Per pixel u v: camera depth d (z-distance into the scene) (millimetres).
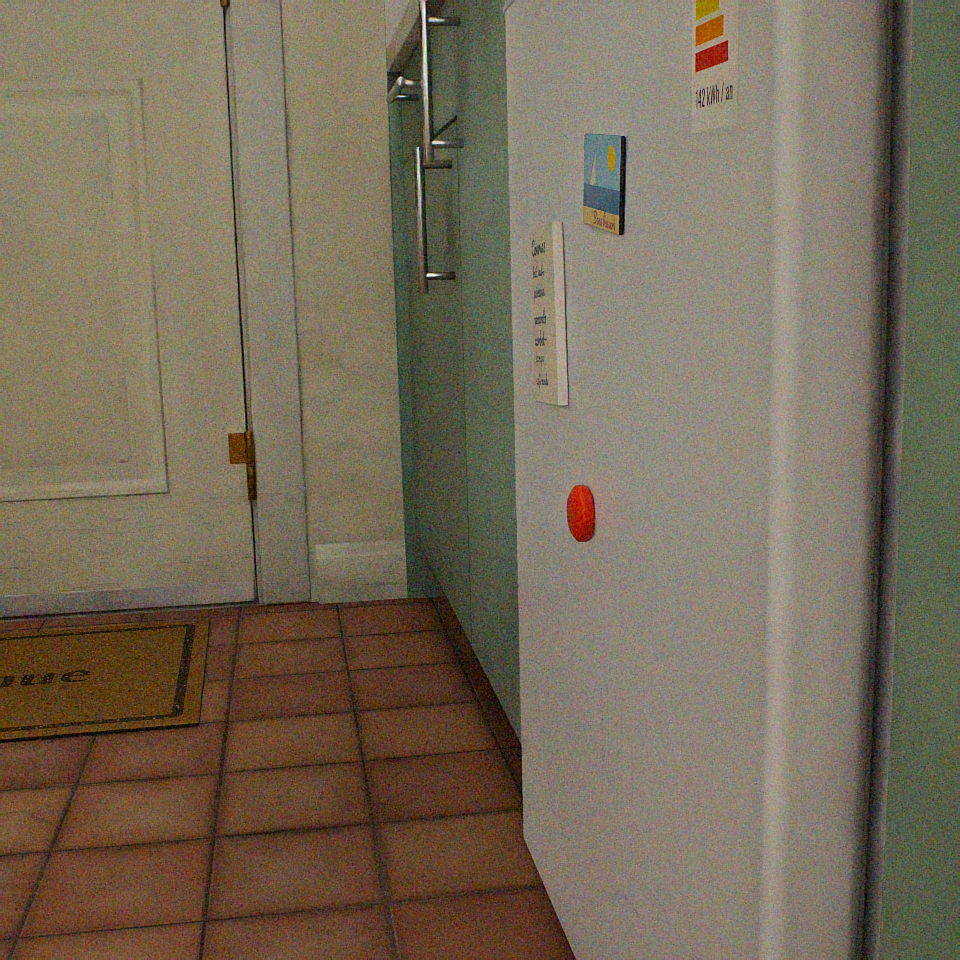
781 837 486
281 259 1918
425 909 1049
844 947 499
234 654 1768
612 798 736
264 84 1868
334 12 1879
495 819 1219
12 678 1663
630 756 689
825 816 487
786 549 465
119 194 1873
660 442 602
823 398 455
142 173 1870
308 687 1620
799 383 453
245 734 1460
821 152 439
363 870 1121
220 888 1092
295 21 1872
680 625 586
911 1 439
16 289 1871
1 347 1882
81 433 1925
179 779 1333
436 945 992
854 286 450
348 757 1384
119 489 1947
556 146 788
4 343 1882
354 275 1955
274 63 1865
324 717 1510
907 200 452
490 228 1157
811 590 468
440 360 1588
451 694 1580
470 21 1205
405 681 1635
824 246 445
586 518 738
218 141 1887
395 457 2018
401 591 2044
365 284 1961
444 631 1854
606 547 718
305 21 1875
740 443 494
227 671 1693
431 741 1425
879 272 452
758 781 493
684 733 588
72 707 1546
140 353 1922
